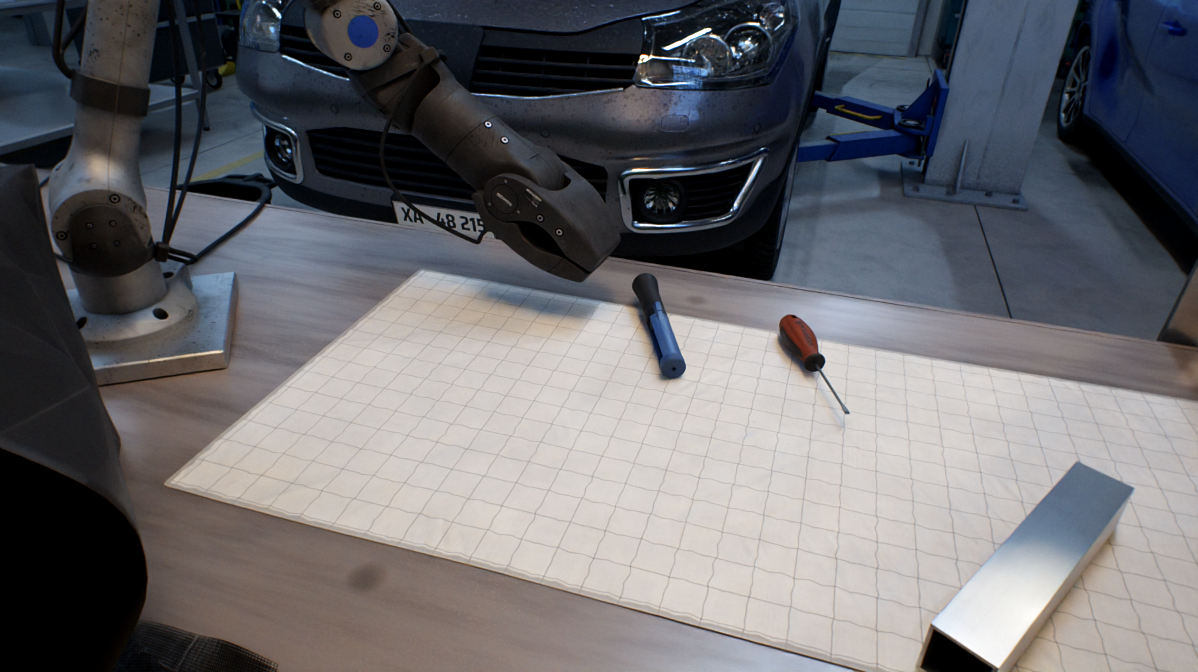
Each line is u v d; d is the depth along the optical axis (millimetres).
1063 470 559
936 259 3031
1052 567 429
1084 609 449
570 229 678
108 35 569
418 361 666
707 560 475
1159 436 598
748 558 477
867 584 461
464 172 705
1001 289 2818
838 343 711
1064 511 469
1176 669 415
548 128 1897
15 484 518
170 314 664
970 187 3711
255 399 612
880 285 2815
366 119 2037
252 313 733
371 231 914
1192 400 643
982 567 428
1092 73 4094
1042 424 608
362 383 634
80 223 579
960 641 385
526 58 2019
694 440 579
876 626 435
